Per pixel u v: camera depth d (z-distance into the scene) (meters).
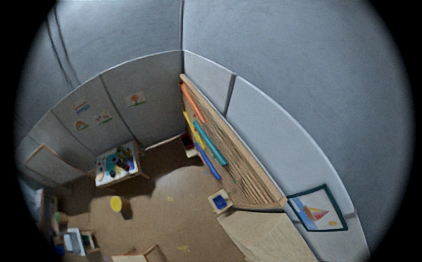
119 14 0.526
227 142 0.682
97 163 1.015
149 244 0.773
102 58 0.926
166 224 1.113
